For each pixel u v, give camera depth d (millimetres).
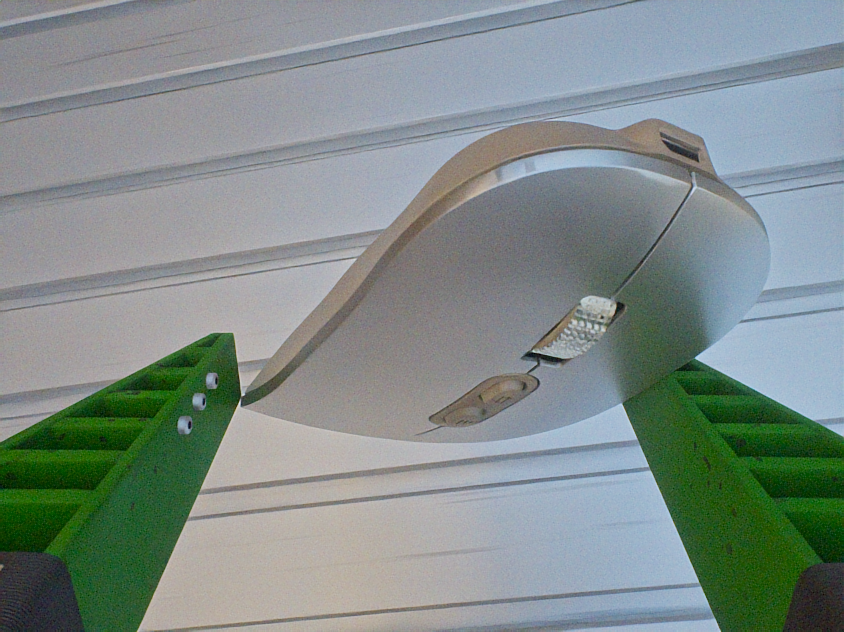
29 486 89
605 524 228
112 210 294
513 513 233
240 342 267
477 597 228
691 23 275
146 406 105
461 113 281
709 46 270
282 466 251
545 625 224
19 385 277
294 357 100
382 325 86
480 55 286
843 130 252
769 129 257
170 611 243
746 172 254
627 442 234
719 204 76
